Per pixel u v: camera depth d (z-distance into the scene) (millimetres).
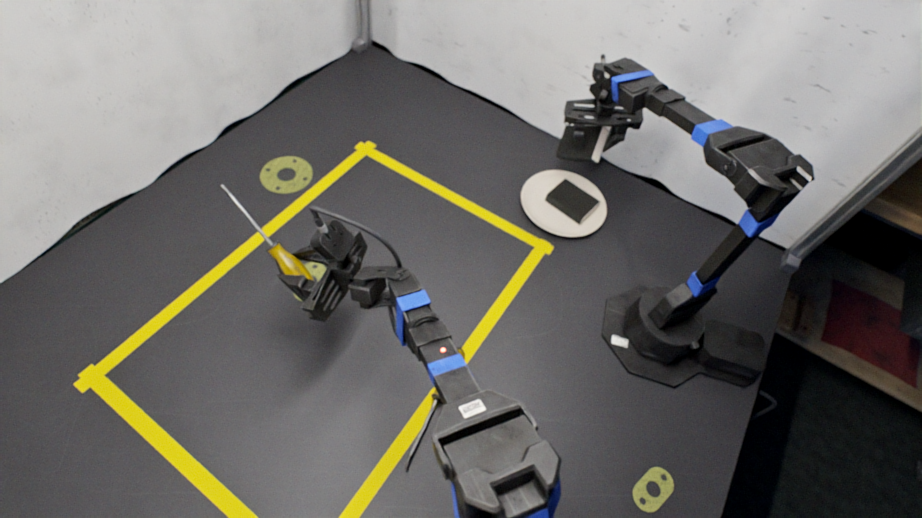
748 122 1039
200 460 801
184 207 1086
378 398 886
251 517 762
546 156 1287
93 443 801
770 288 1108
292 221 1092
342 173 1186
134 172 1068
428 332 630
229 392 867
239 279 997
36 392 837
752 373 941
